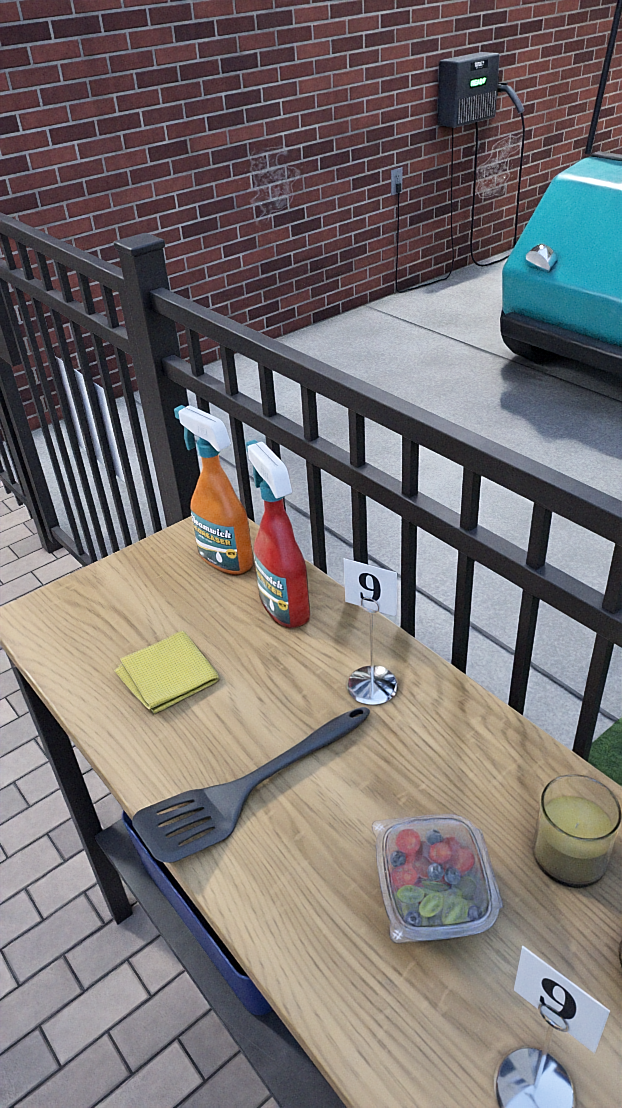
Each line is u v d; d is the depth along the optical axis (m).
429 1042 0.761
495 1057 0.748
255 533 1.412
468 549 1.064
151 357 1.534
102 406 1.970
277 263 4.069
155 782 1.012
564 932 0.834
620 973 0.799
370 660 1.087
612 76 5.042
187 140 3.490
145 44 3.208
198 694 1.124
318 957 0.829
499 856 0.905
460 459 1.001
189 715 1.095
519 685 1.112
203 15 3.300
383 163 4.213
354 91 3.910
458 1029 0.768
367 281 4.504
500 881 0.882
